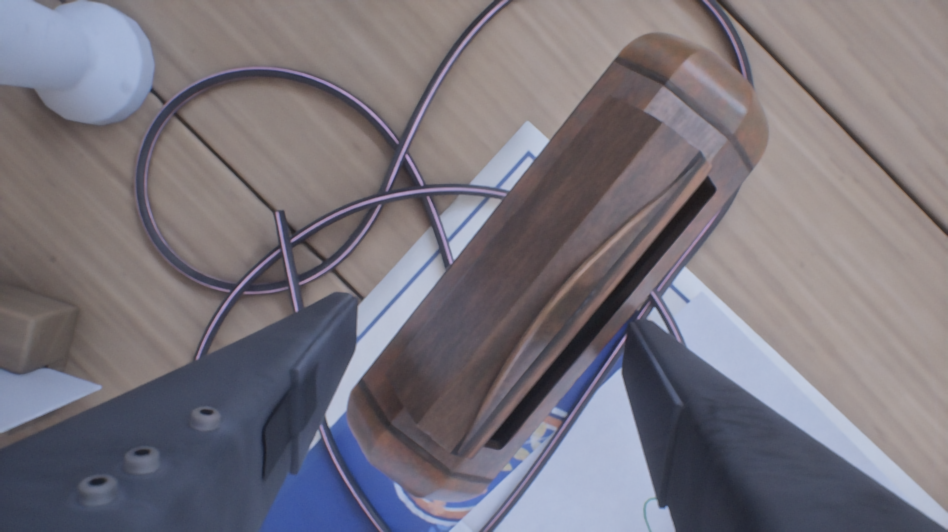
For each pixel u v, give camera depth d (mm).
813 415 252
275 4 251
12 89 259
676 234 124
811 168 245
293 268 250
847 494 73
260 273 253
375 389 127
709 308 250
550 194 113
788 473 77
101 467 66
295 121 254
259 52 253
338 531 267
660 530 259
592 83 247
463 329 113
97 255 263
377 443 123
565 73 247
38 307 250
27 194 263
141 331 265
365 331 259
